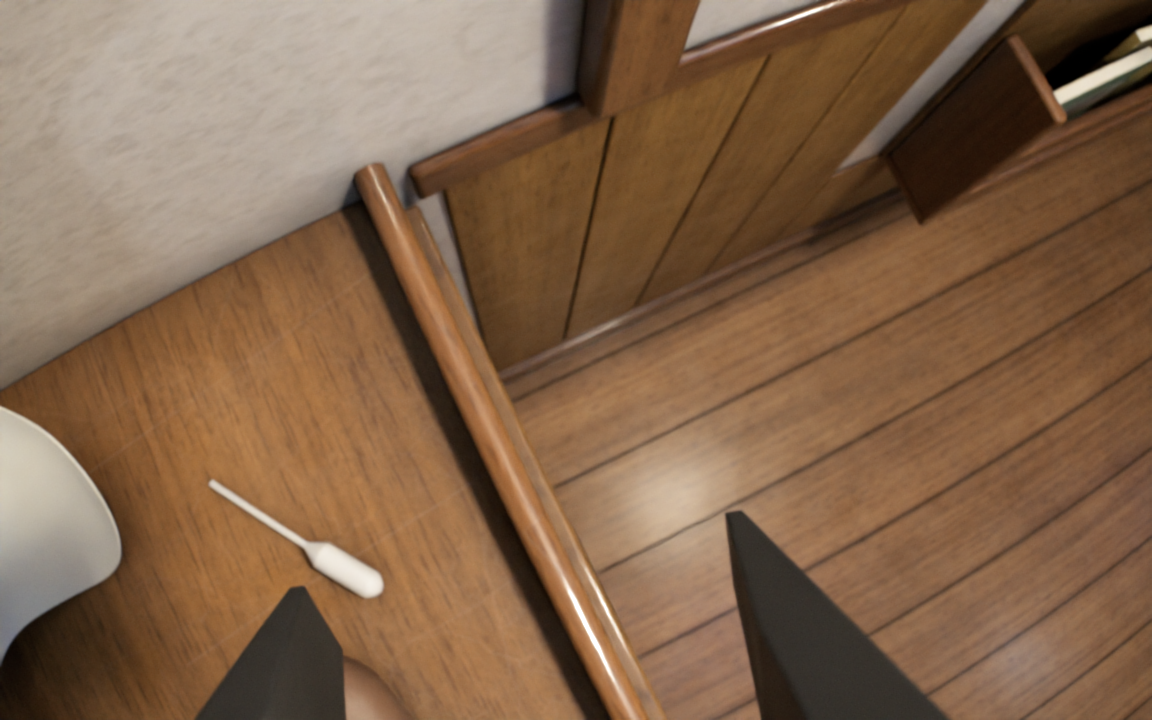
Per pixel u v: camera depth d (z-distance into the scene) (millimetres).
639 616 1144
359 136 357
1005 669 1165
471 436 381
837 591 1166
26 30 189
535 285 751
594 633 368
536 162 474
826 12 436
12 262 294
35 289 324
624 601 1146
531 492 375
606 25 325
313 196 390
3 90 205
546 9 329
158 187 310
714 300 1208
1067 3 604
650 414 1181
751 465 1181
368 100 332
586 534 1154
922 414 1206
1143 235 1275
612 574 1150
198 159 307
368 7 272
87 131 250
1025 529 1195
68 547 378
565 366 1182
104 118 250
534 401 1173
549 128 426
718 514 1169
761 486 1178
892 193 1184
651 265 906
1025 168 833
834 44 501
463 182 452
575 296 877
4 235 274
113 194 295
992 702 1158
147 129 270
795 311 1213
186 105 270
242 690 71
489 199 495
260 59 269
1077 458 1215
